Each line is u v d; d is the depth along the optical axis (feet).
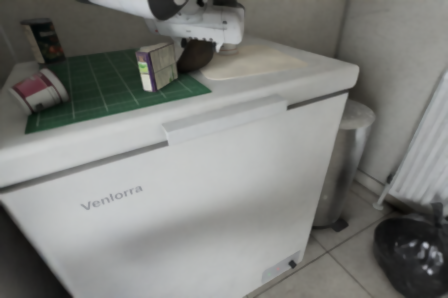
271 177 2.105
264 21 3.517
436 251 2.777
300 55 2.205
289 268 3.333
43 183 1.214
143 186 1.511
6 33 2.309
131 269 1.830
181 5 1.091
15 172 1.118
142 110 1.360
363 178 4.747
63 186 1.270
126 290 1.921
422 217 3.091
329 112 2.045
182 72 1.806
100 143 1.239
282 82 1.668
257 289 3.269
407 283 3.028
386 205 4.390
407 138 3.859
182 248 1.999
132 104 1.408
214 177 1.771
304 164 2.251
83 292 1.710
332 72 1.831
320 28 4.063
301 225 2.852
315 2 3.769
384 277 3.356
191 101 1.443
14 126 1.245
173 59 1.646
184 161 1.568
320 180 2.542
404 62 3.590
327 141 2.246
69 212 1.359
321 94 1.871
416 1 3.260
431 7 3.144
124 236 1.637
